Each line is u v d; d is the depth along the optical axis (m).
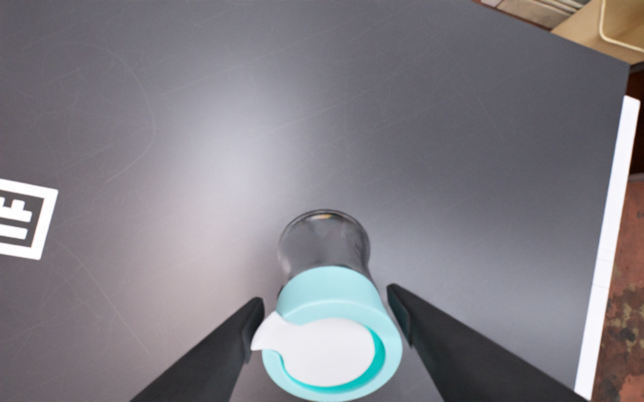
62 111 0.294
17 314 0.282
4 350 0.279
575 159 0.393
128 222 0.300
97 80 0.300
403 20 0.358
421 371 0.347
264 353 0.105
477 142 0.369
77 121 0.296
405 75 0.356
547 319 0.378
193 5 0.318
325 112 0.338
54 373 0.285
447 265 0.357
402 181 0.351
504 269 0.370
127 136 0.303
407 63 0.357
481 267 0.365
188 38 0.316
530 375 0.059
